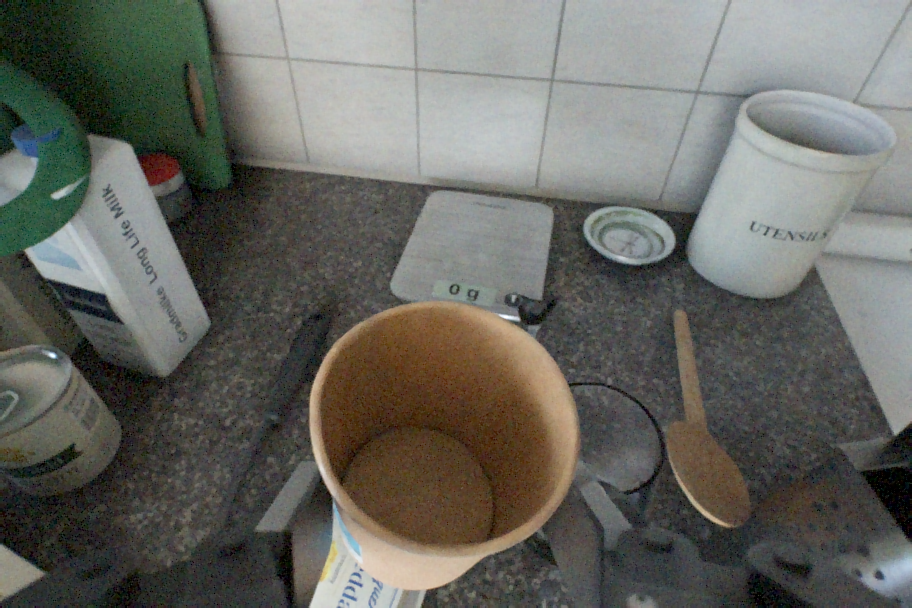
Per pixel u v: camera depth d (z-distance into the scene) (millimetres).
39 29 596
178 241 594
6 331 431
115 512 379
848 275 590
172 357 459
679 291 543
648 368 473
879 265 602
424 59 577
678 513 381
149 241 405
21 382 359
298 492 108
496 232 580
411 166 674
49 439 351
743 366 475
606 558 92
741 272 521
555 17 525
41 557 357
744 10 492
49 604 70
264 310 520
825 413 441
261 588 66
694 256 561
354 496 160
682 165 608
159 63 592
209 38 604
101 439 391
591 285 548
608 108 578
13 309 415
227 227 612
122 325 412
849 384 462
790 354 485
